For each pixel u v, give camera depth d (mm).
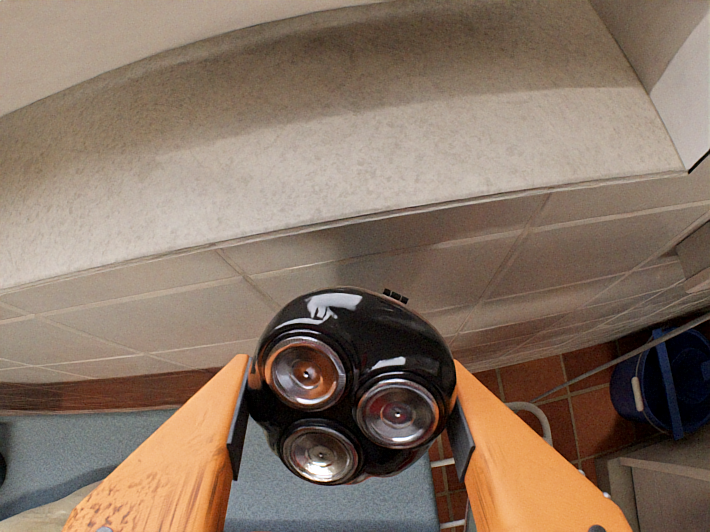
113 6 154
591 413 1187
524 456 97
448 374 112
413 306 349
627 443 1143
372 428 110
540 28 217
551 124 195
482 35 217
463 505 1144
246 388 121
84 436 431
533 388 1232
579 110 197
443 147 195
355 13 230
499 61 210
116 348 349
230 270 222
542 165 189
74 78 185
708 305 941
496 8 224
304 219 190
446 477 1178
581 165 187
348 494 396
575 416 1190
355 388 110
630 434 1149
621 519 77
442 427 110
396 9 229
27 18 146
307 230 190
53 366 399
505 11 223
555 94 201
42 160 221
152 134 215
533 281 335
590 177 185
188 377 552
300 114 208
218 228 193
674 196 208
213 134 210
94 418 439
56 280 195
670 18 165
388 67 214
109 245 196
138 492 79
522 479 90
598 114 196
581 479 89
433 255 243
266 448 416
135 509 75
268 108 212
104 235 198
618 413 1169
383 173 194
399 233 207
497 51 212
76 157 217
